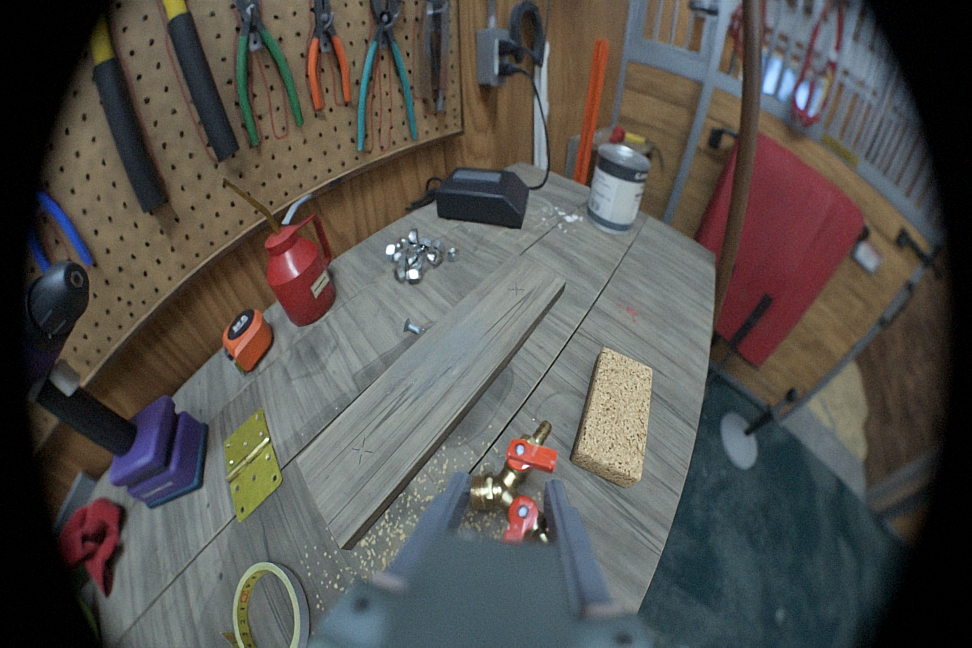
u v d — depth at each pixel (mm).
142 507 130
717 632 530
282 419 233
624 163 366
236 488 179
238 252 279
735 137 649
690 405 241
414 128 392
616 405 217
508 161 683
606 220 445
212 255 232
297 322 308
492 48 403
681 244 451
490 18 377
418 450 206
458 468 216
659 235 465
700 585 666
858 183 346
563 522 104
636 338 301
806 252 544
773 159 543
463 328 286
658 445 219
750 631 479
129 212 120
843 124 1100
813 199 471
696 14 1881
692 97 789
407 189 485
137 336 173
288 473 200
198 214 198
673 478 197
